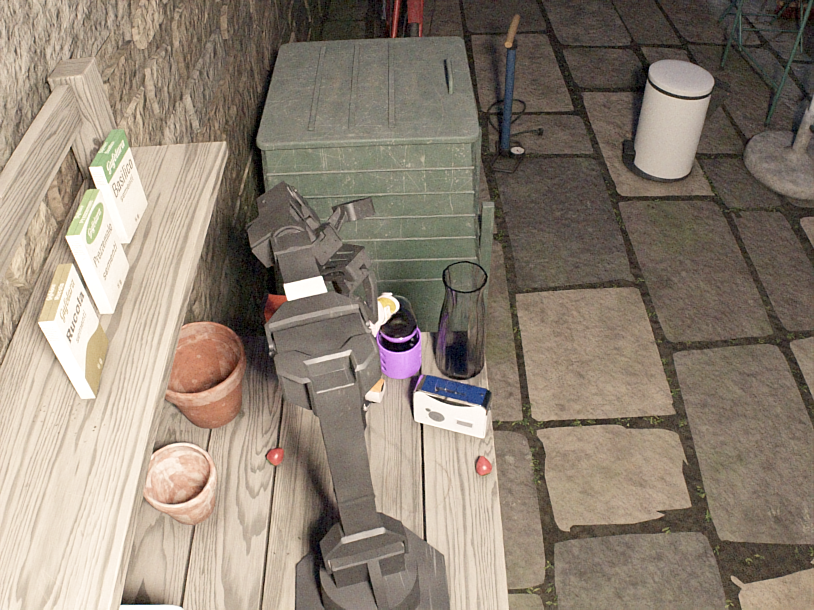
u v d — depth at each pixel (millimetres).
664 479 1980
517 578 1811
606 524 1899
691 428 2091
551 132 3173
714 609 1703
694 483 1963
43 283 821
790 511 1872
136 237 868
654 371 2246
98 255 744
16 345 755
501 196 2876
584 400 2186
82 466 647
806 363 2226
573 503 1951
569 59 3634
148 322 770
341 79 1998
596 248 2646
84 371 679
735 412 2117
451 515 1042
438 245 2026
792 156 2868
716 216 2744
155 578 987
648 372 2244
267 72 2456
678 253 2609
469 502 1055
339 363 693
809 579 1727
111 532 600
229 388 1083
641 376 2235
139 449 659
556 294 2496
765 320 2364
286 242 861
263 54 2331
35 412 692
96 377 708
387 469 1101
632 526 1889
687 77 2652
